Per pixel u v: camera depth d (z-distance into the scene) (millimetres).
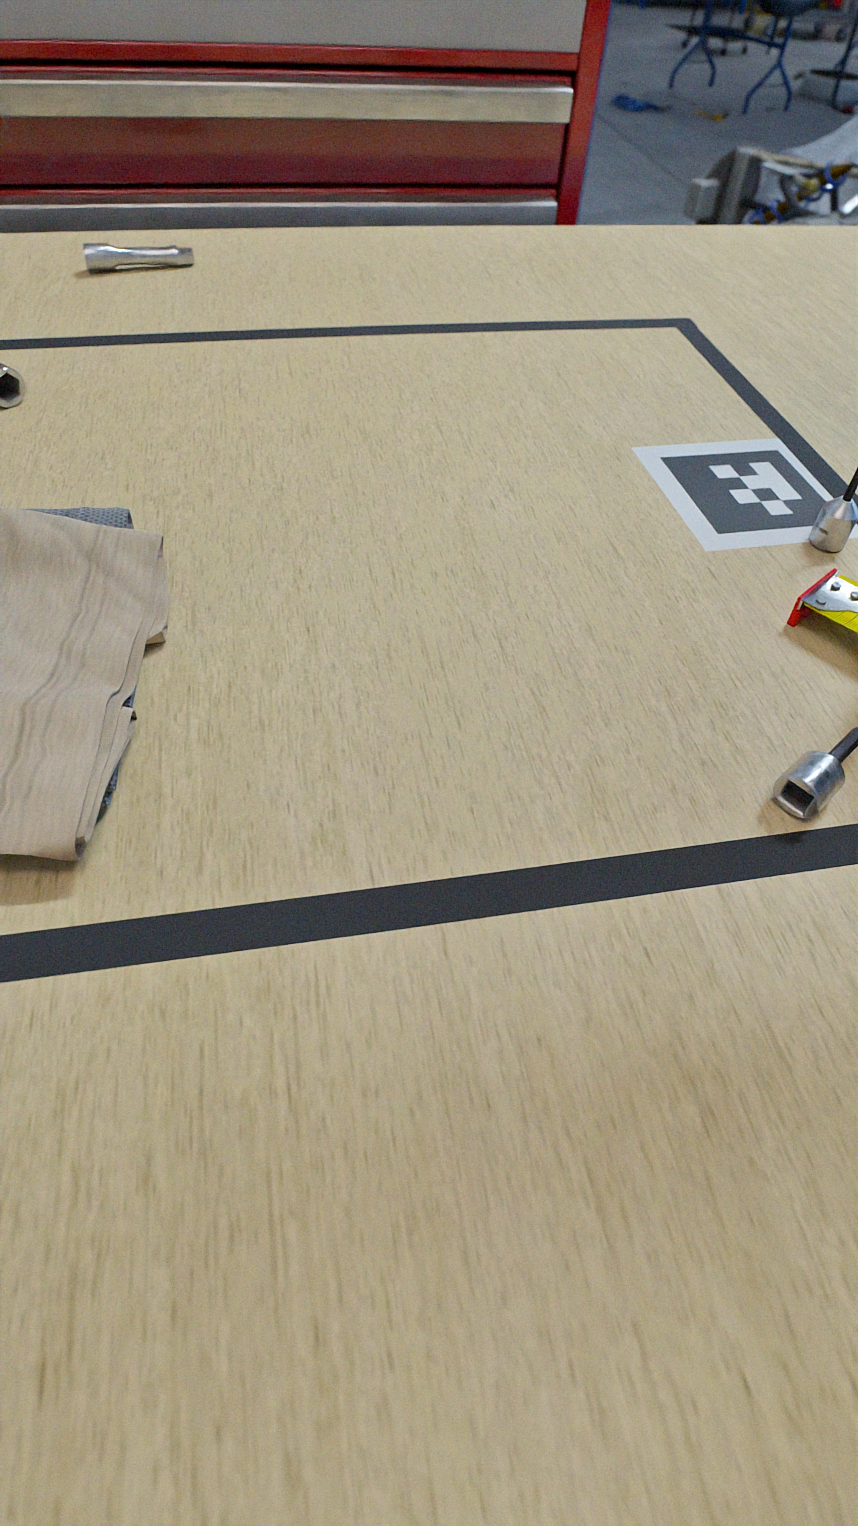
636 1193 200
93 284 555
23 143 661
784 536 391
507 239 652
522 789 282
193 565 355
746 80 5613
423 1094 214
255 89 640
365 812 273
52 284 553
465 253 626
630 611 348
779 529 395
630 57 5976
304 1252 189
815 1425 172
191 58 639
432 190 737
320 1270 187
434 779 283
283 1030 224
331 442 429
